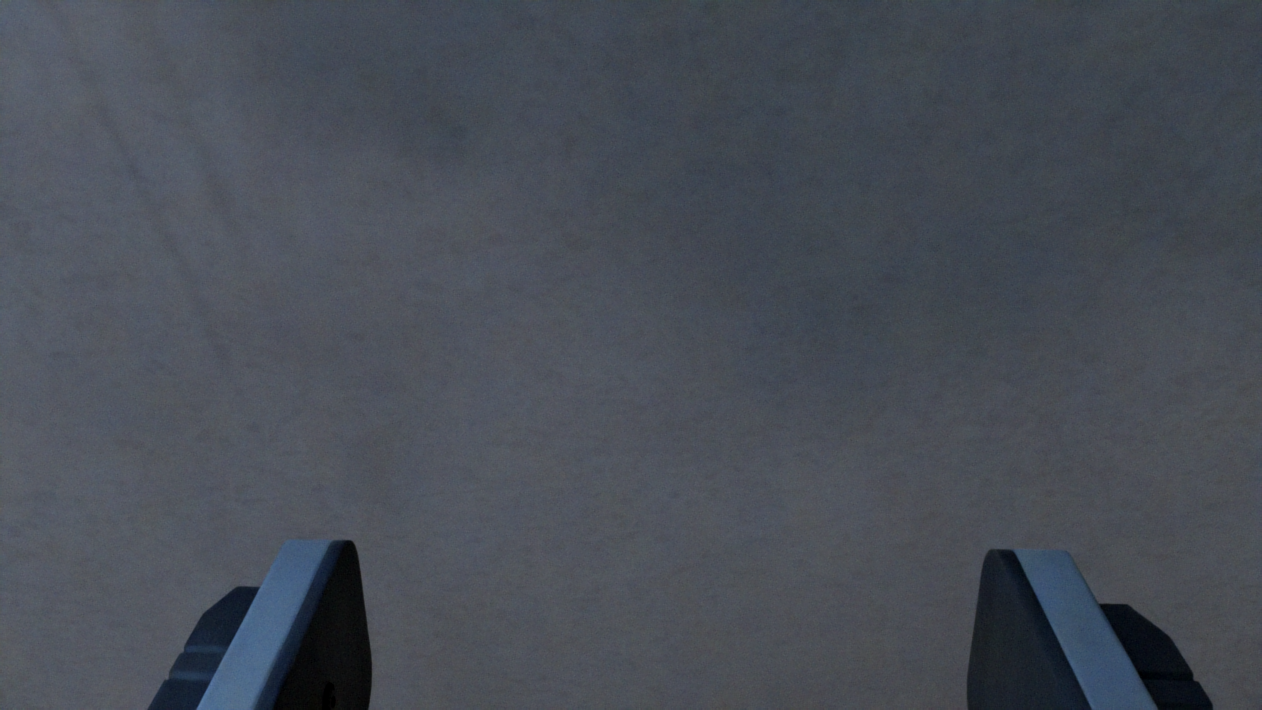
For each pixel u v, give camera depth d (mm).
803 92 204
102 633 334
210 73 204
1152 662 105
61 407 266
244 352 252
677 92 204
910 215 222
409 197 222
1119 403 257
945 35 195
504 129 210
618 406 262
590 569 306
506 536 297
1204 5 190
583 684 348
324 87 205
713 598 314
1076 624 104
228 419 268
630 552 300
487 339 248
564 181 218
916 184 217
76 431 272
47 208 226
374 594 317
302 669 109
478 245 230
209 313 244
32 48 201
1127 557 297
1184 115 205
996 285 234
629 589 312
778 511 287
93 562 309
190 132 213
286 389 260
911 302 238
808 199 220
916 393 256
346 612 124
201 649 116
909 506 284
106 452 277
